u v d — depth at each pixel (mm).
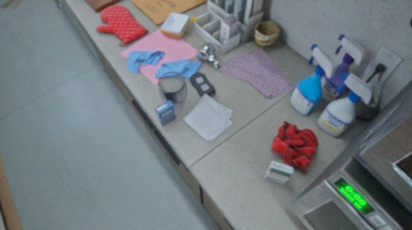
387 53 660
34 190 1462
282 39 1003
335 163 538
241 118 808
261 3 917
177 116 820
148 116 904
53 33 2298
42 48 2186
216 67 912
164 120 778
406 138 235
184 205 1404
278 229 622
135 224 1352
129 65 946
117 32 1028
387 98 740
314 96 720
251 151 744
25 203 1416
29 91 1906
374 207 334
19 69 2051
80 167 1545
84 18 1135
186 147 757
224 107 831
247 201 664
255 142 760
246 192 678
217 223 1204
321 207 484
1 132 1700
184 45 1004
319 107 823
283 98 848
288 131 732
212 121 799
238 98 853
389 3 586
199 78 882
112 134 1670
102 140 1647
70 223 1355
